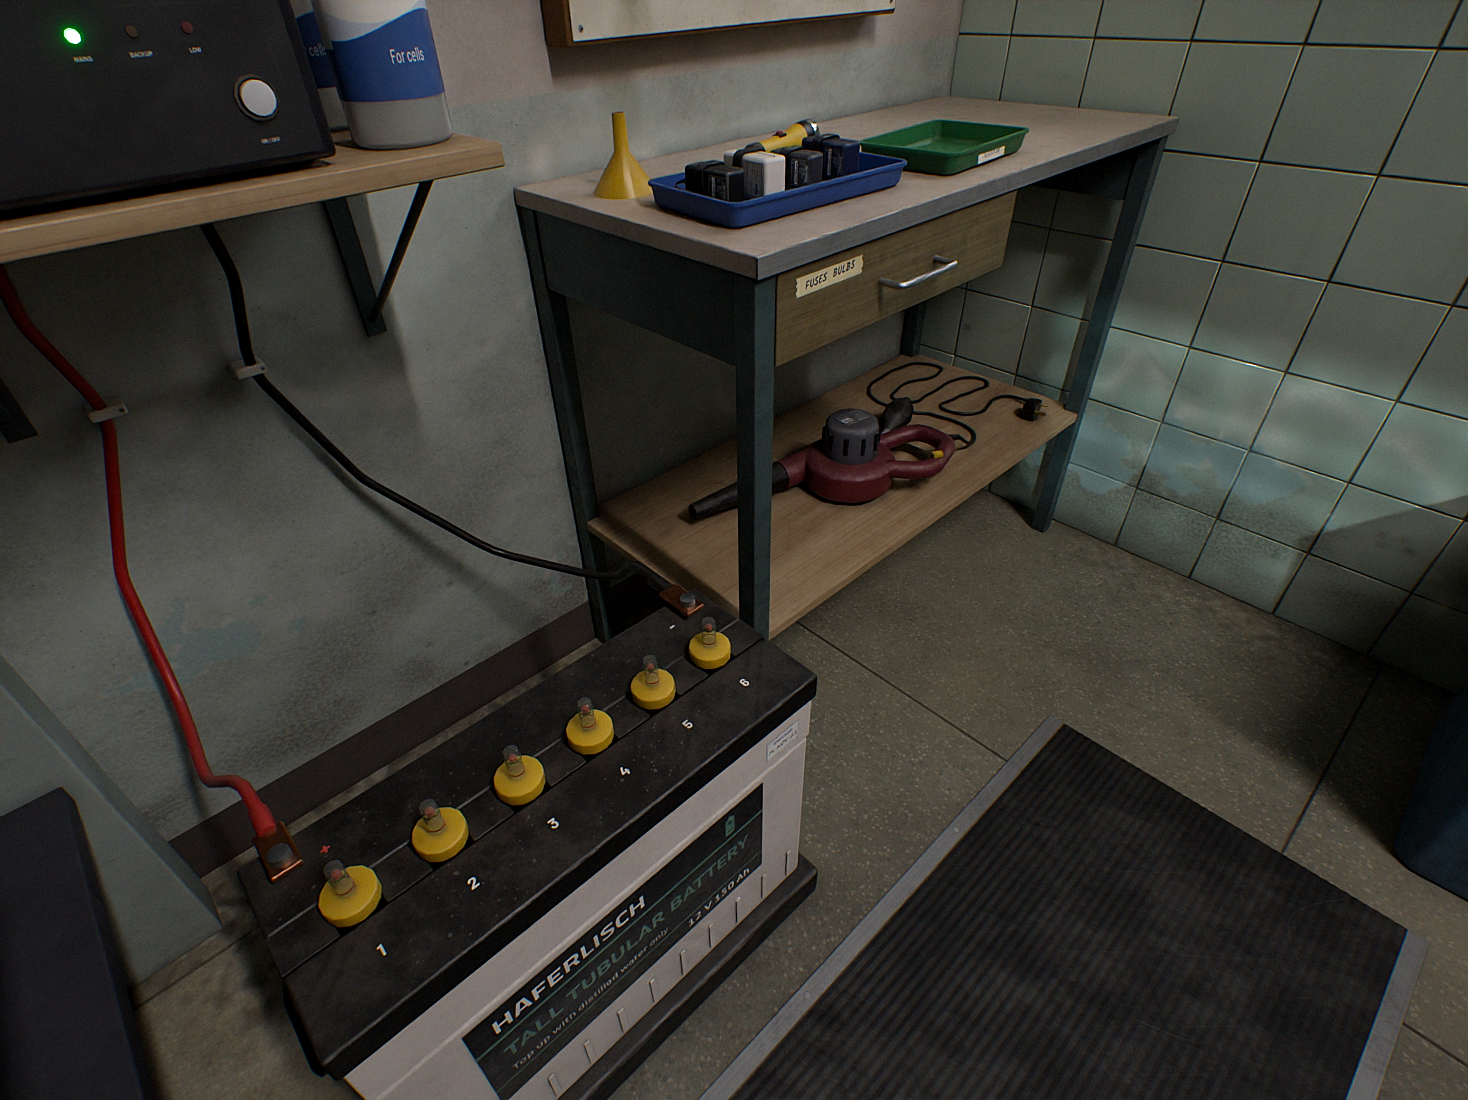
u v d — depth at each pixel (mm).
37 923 689
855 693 1334
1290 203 1162
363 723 1177
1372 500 1253
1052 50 1309
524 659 1358
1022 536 1676
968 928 1004
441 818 644
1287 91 1110
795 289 763
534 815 665
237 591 951
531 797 670
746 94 1145
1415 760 1188
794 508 1273
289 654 1039
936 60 1402
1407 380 1153
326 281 864
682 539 1215
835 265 788
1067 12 1268
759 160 802
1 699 735
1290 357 1250
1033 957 973
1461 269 1056
